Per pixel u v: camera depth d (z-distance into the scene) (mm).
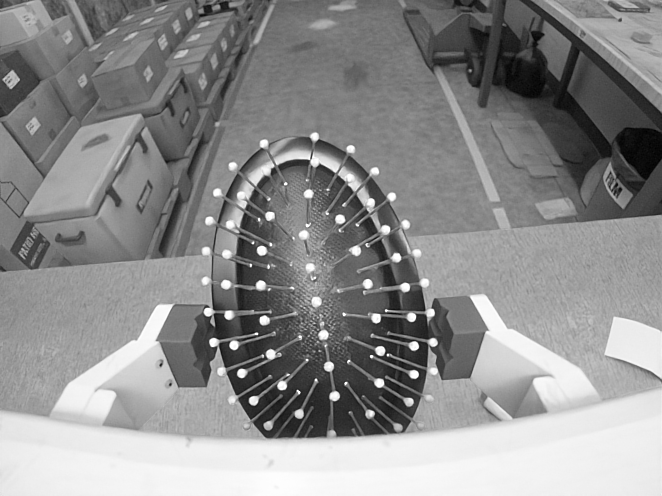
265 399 100
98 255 1241
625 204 966
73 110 1549
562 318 399
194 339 84
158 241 1427
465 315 88
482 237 487
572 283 426
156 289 490
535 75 1895
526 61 1875
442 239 492
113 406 62
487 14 1966
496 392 83
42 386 405
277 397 99
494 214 1489
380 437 51
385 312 102
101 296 491
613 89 1466
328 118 2040
